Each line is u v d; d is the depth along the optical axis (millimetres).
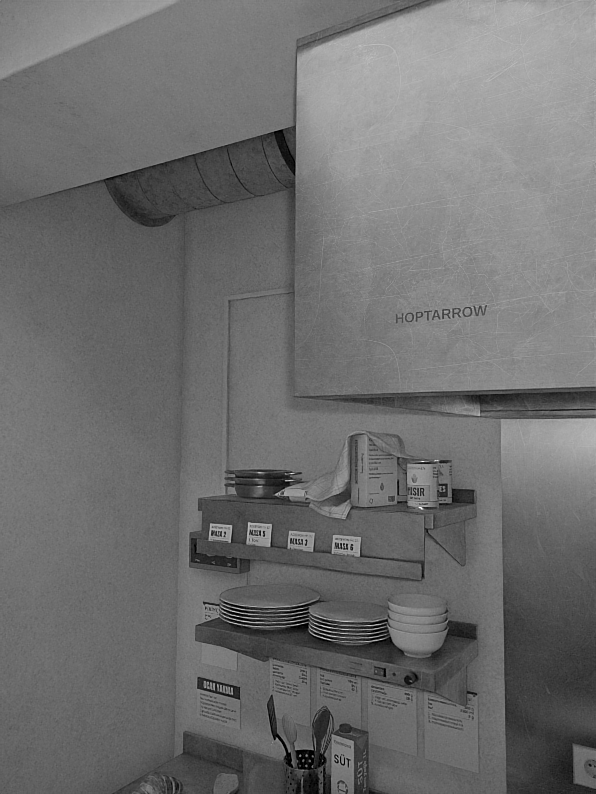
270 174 1797
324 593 1929
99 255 1975
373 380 826
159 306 2177
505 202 754
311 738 1925
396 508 1560
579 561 1576
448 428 1764
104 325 1983
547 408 1440
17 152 1387
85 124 1260
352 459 1602
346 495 1671
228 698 2081
